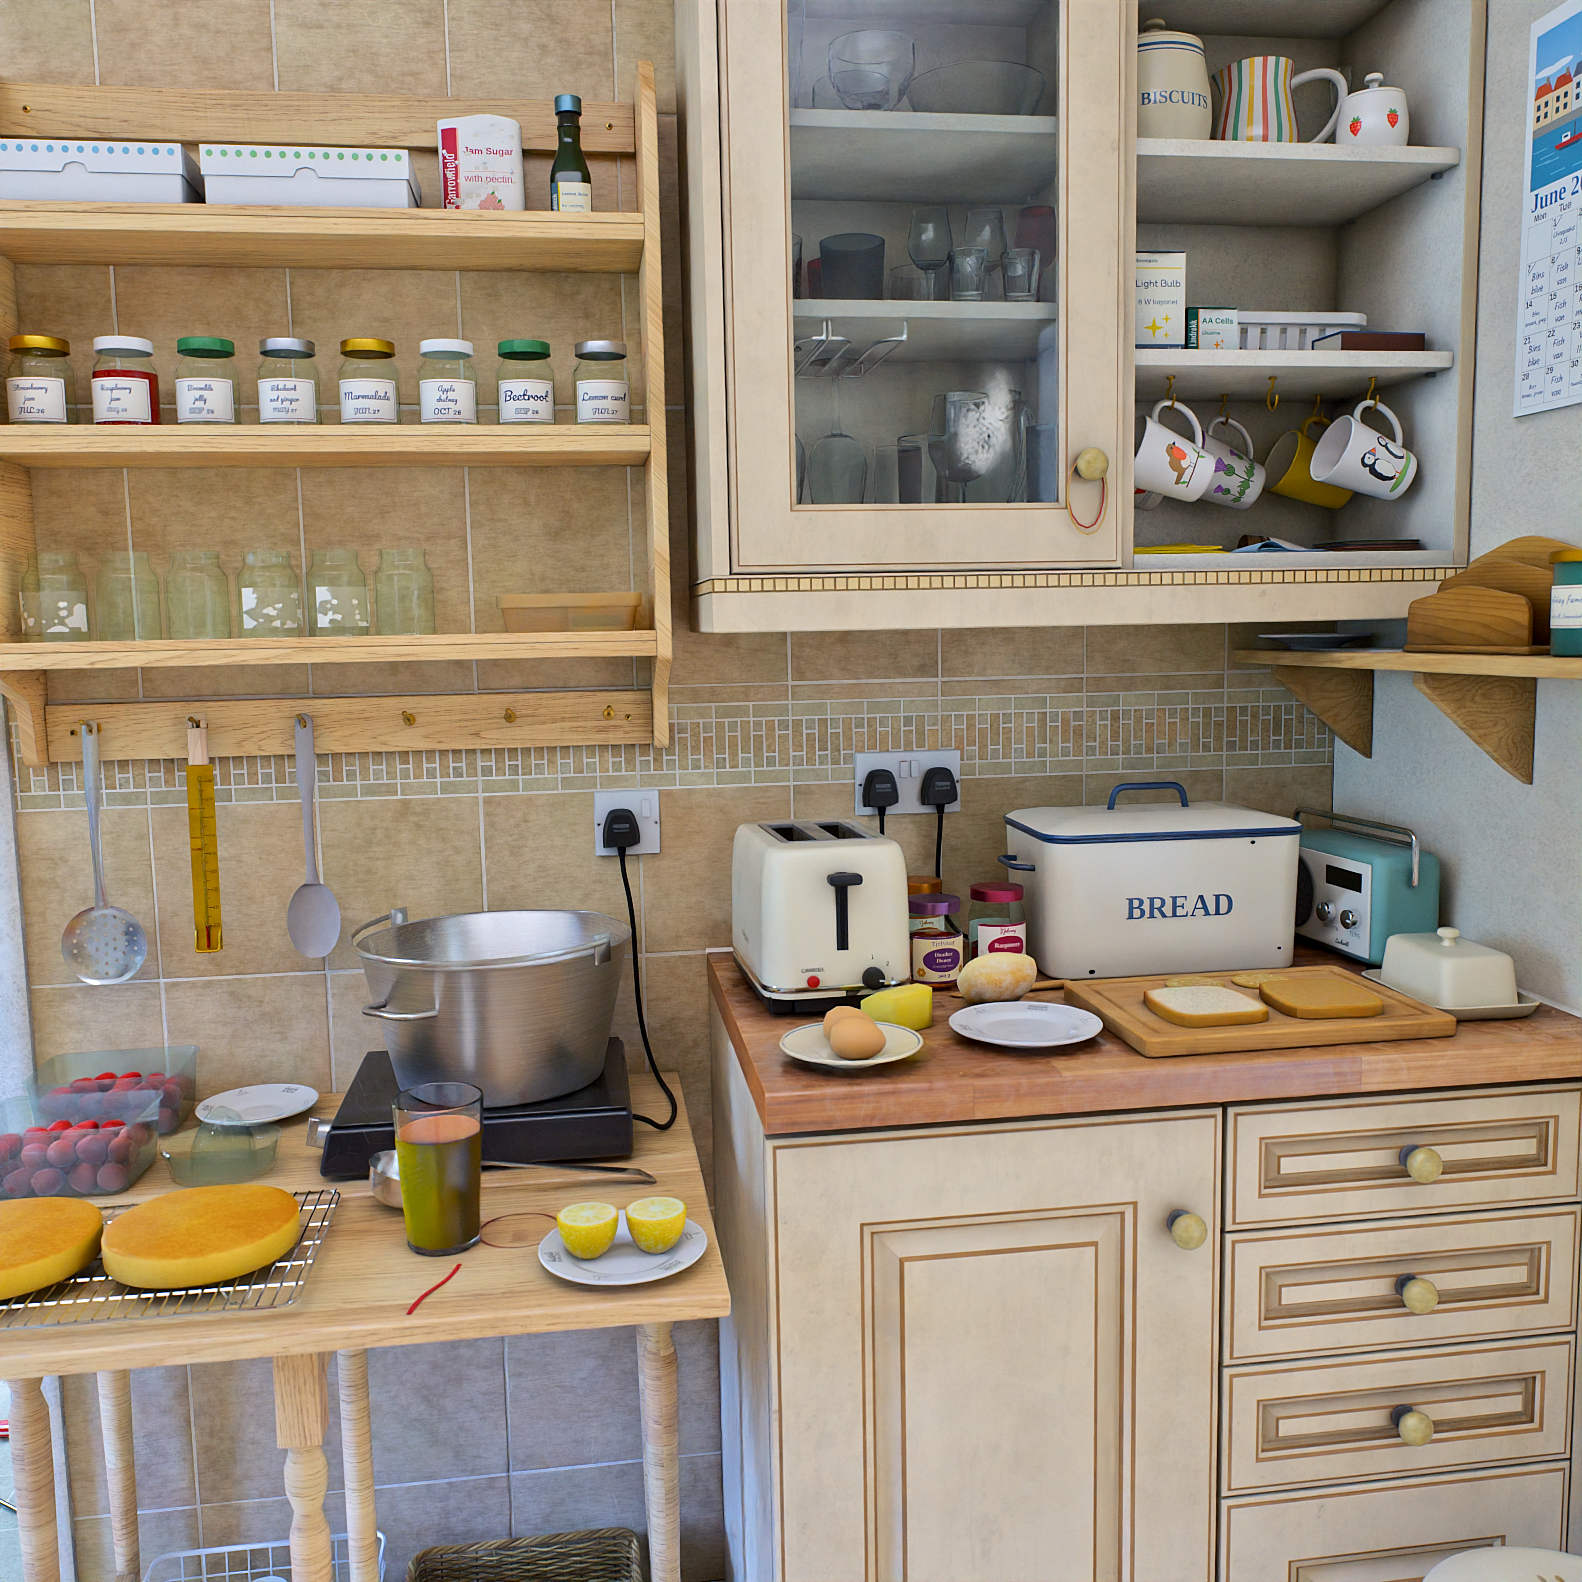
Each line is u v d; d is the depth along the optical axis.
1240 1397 1.468
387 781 1.843
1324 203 1.810
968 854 1.967
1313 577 1.658
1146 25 1.744
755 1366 1.517
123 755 1.773
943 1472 1.430
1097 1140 1.414
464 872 1.869
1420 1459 1.507
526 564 1.838
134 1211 1.372
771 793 1.917
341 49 1.739
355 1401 1.590
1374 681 1.919
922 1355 1.413
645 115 1.639
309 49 1.734
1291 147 1.629
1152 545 1.938
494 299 1.797
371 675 1.825
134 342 1.644
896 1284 1.405
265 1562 1.933
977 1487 1.437
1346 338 1.691
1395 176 1.704
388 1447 1.940
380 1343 1.244
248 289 1.754
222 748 1.789
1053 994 1.672
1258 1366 1.470
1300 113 1.902
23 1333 1.238
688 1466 2.005
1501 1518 1.530
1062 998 1.653
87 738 1.744
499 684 1.850
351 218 1.608
